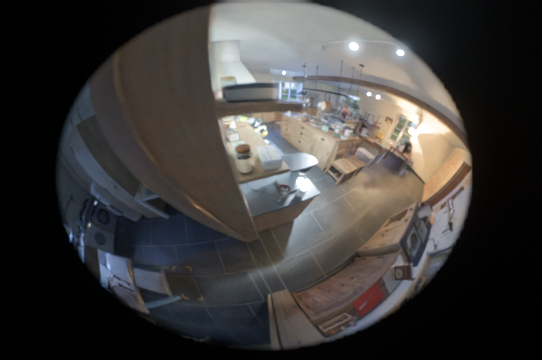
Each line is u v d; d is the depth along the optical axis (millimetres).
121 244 739
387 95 1535
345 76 1644
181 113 110
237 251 1229
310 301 413
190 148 157
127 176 893
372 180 2129
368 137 2220
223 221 436
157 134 114
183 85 81
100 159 399
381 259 498
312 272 944
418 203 653
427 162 1492
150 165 132
